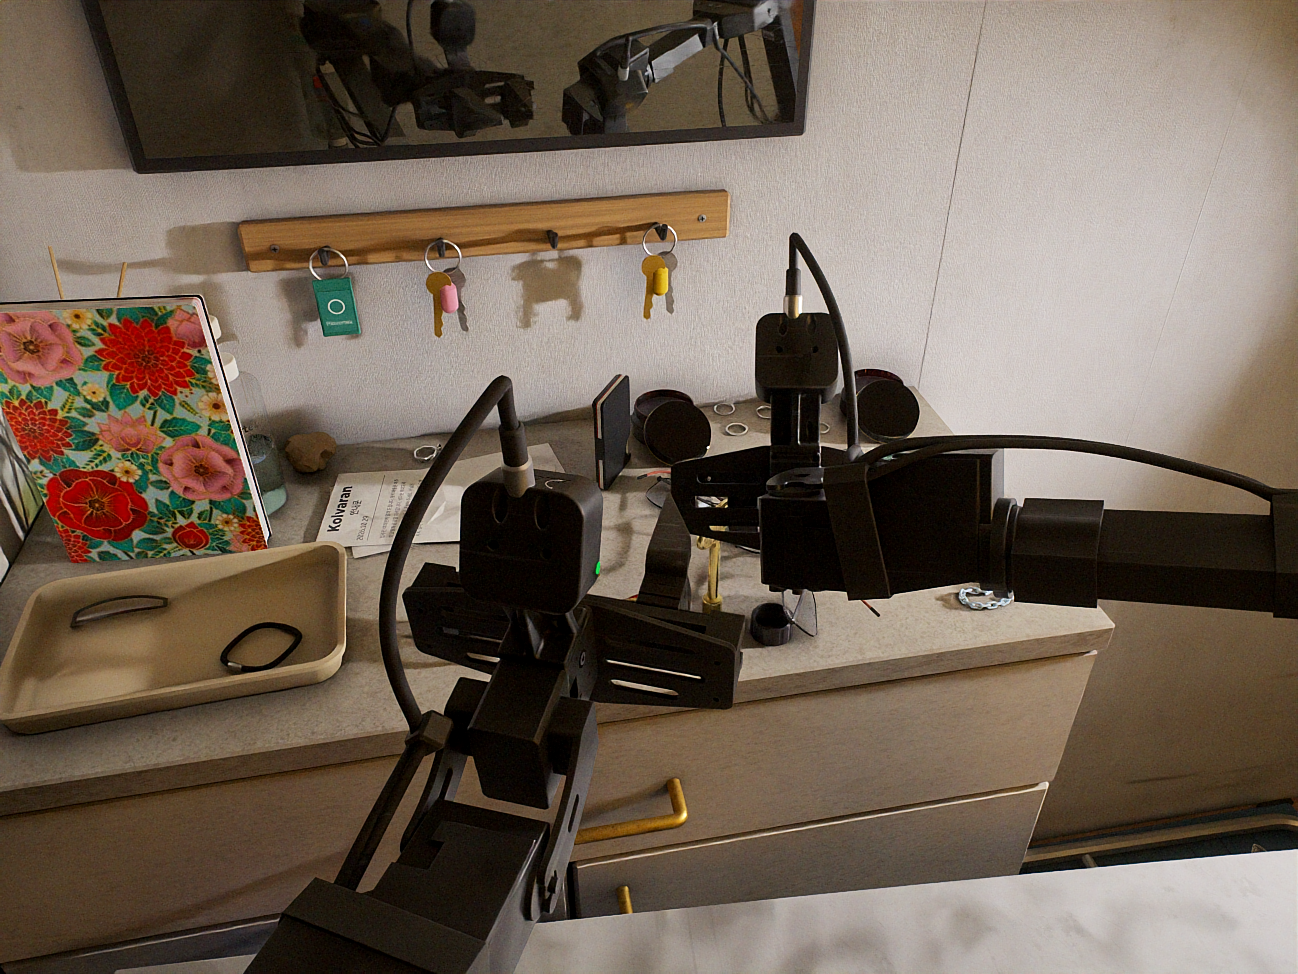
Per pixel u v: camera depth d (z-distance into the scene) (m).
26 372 0.684
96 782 0.617
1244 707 1.436
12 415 0.702
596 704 0.662
